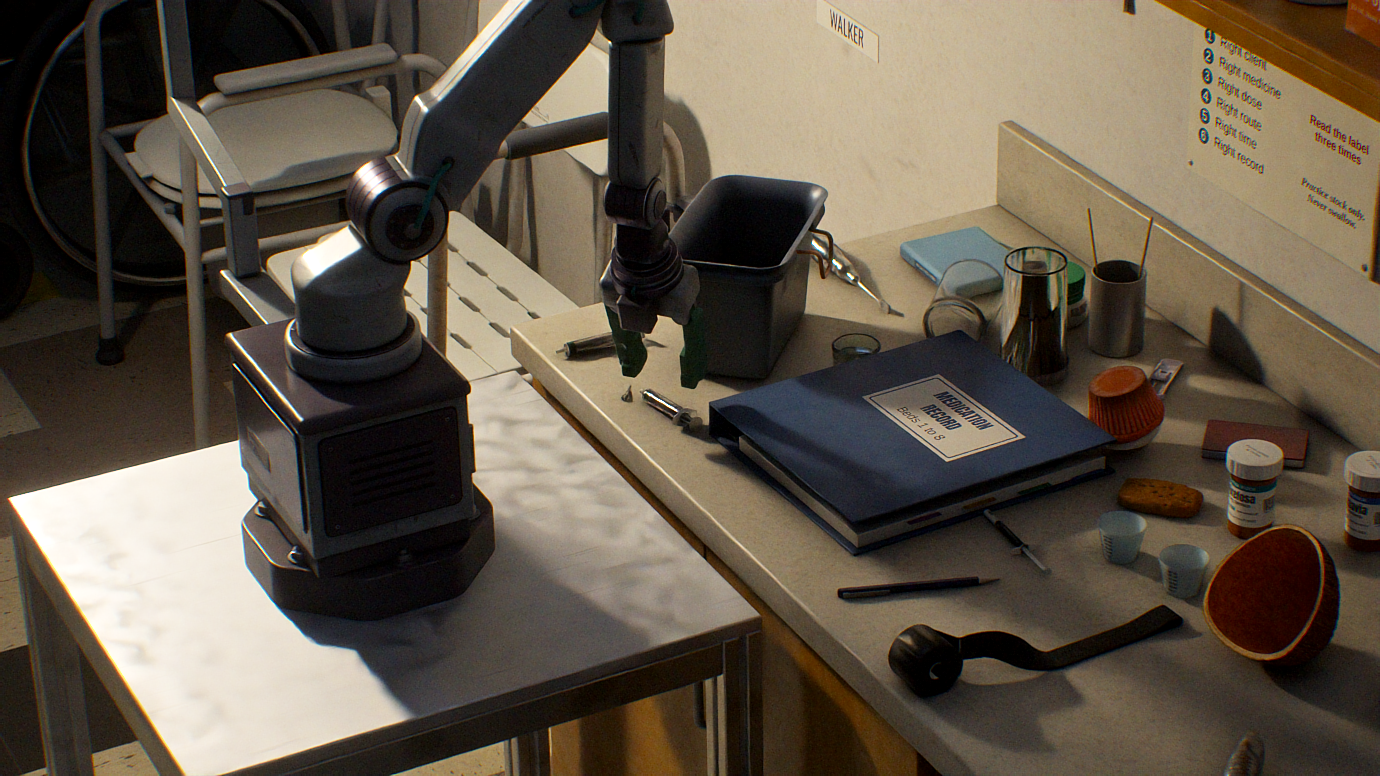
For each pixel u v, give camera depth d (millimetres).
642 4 2740
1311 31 2614
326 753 2659
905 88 3670
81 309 5315
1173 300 3220
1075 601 2761
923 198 3694
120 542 2958
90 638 2834
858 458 2921
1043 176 3394
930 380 3054
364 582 2806
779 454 2931
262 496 2908
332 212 4822
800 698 2867
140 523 2989
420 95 2754
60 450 4880
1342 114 2910
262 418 2818
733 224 3254
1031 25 3382
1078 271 3225
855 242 3420
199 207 4513
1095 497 2921
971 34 3502
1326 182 2958
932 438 2951
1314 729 2579
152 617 2839
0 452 4878
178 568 2914
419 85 5161
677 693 3137
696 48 4162
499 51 2723
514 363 4157
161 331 5236
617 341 3010
